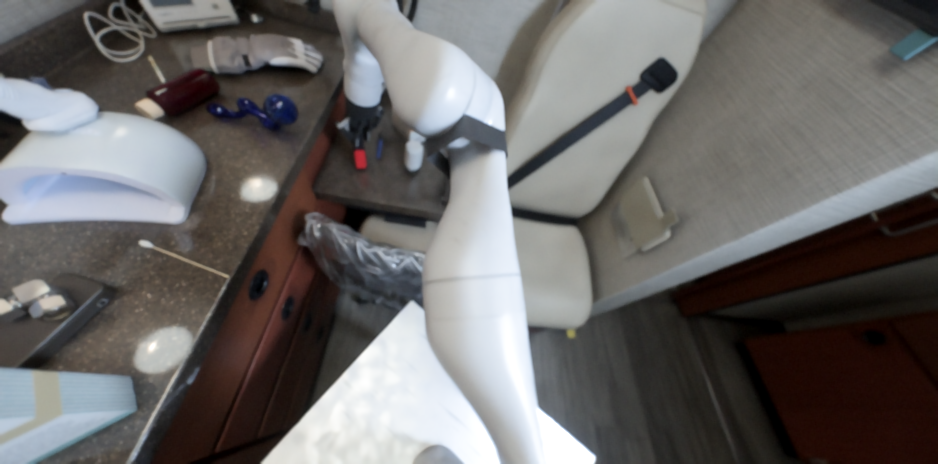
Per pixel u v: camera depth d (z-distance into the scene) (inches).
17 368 12.73
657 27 28.01
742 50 29.32
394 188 32.72
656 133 38.94
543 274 43.74
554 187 44.31
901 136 18.45
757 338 61.54
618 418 52.35
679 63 30.43
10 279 14.98
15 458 10.86
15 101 13.75
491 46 35.68
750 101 27.78
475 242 8.67
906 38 18.04
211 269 17.41
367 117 24.32
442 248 8.91
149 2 25.67
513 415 7.78
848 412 47.22
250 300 20.74
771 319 68.81
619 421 52.11
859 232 41.54
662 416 54.46
